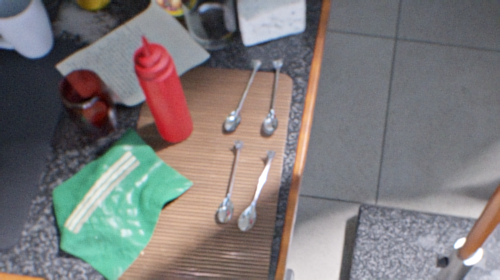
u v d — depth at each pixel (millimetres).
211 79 1001
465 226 1669
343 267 1697
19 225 912
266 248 903
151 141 962
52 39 1011
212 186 936
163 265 893
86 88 997
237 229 913
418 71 1913
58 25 1039
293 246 1717
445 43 1949
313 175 1791
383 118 1856
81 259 900
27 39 956
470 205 1762
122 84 1000
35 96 987
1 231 909
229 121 970
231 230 912
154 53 801
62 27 1038
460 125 1850
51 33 999
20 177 938
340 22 1975
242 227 906
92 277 890
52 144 963
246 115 978
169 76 823
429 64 1922
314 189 1776
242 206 925
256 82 999
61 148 961
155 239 907
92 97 985
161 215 920
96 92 971
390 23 1974
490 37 1958
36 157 950
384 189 1777
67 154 957
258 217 919
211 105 984
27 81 996
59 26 1039
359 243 1651
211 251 901
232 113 973
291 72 1010
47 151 954
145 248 902
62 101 984
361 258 1637
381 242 1652
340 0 2004
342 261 1703
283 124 973
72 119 978
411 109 1867
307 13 1050
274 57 1020
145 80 816
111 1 1057
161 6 1034
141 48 803
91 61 1014
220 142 962
